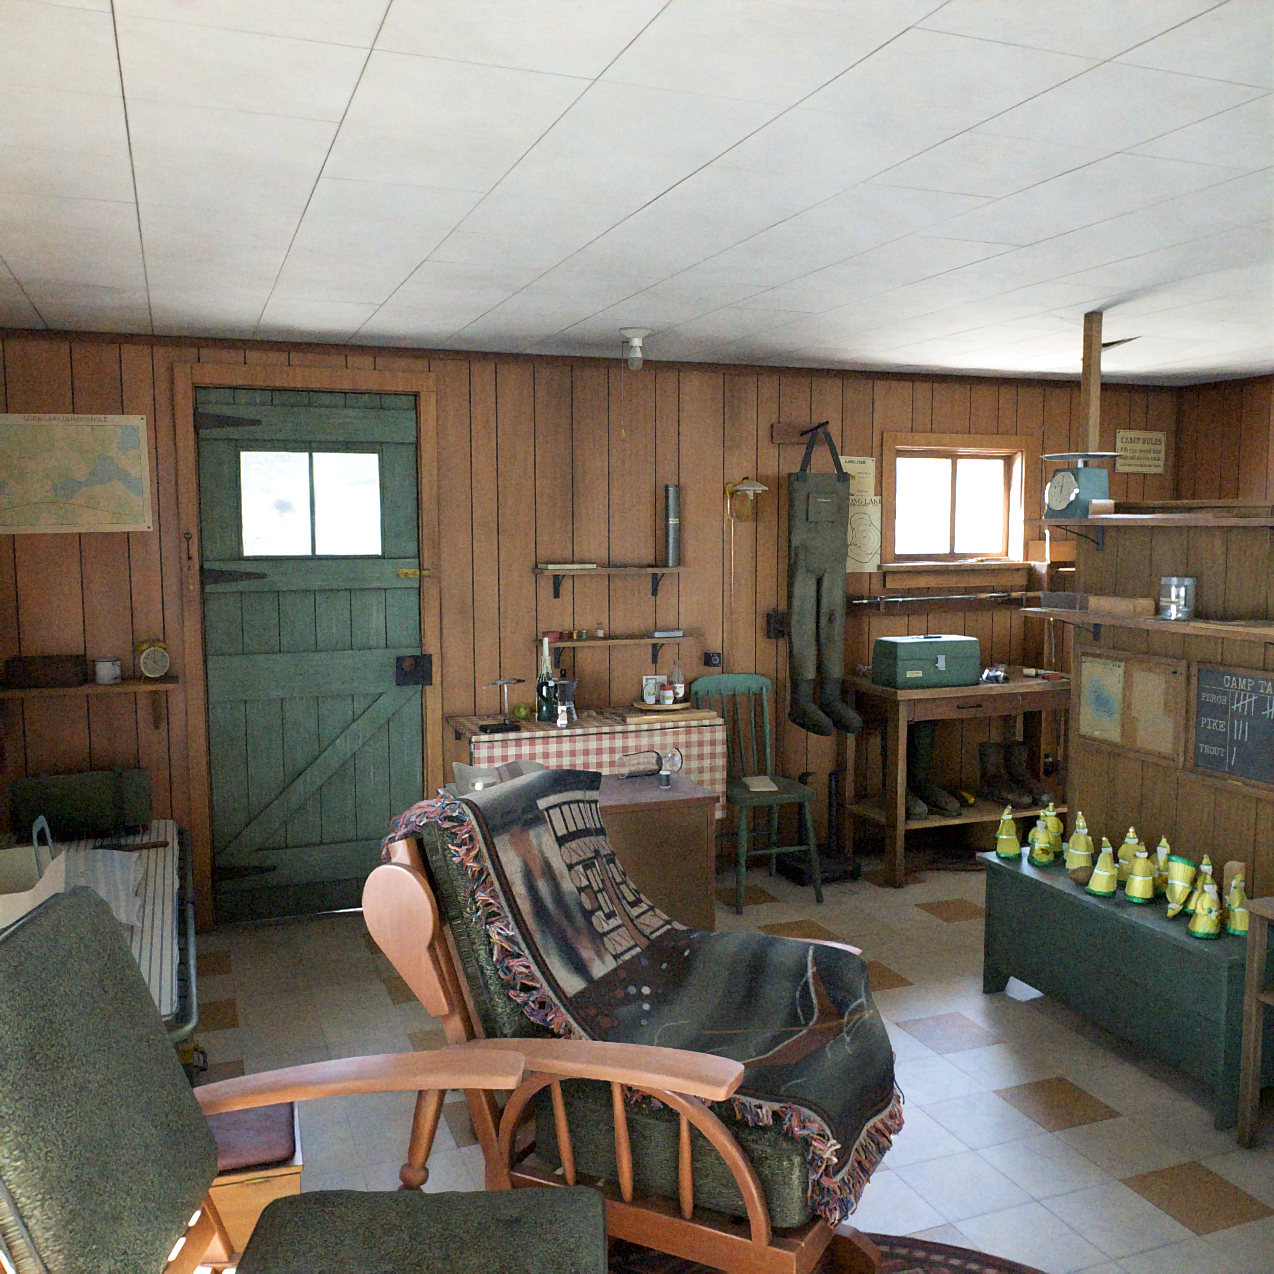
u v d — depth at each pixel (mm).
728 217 2531
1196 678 3338
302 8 1495
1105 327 3989
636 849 2969
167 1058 1762
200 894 4331
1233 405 5489
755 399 4965
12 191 2320
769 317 3778
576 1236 1695
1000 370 5134
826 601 4952
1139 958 3159
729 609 5011
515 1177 2127
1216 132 1981
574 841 2470
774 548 5061
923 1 1478
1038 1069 3257
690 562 4927
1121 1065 3279
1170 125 1945
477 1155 2821
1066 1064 3286
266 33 1571
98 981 1675
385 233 2664
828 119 1913
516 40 1596
